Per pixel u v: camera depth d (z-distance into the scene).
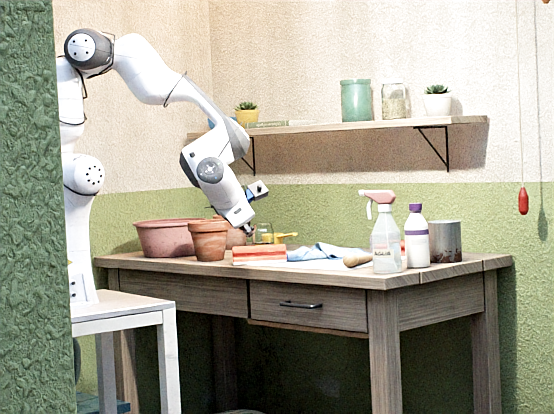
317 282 2.755
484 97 3.007
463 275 2.871
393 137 3.251
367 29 3.295
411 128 3.200
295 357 3.621
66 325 0.942
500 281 3.012
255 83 3.667
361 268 2.802
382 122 3.042
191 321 3.762
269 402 3.729
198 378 3.784
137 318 2.662
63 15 3.398
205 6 3.803
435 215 3.159
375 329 2.663
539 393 2.947
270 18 3.593
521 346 2.978
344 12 3.357
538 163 2.898
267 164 3.653
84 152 3.453
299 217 3.561
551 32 2.842
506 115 2.960
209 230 3.121
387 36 3.240
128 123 3.573
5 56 0.900
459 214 3.097
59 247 0.937
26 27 0.914
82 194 2.666
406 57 3.194
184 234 3.307
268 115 3.633
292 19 3.520
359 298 2.691
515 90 2.934
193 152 2.654
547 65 2.858
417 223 2.738
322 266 2.874
